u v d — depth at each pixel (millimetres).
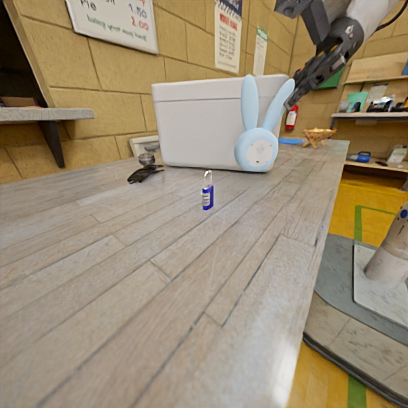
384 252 571
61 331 152
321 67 306
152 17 947
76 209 352
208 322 157
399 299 559
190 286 190
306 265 213
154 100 511
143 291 186
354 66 2248
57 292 186
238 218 311
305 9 297
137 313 165
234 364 130
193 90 463
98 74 850
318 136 860
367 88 2252
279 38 2182
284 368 128
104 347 141
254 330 151
